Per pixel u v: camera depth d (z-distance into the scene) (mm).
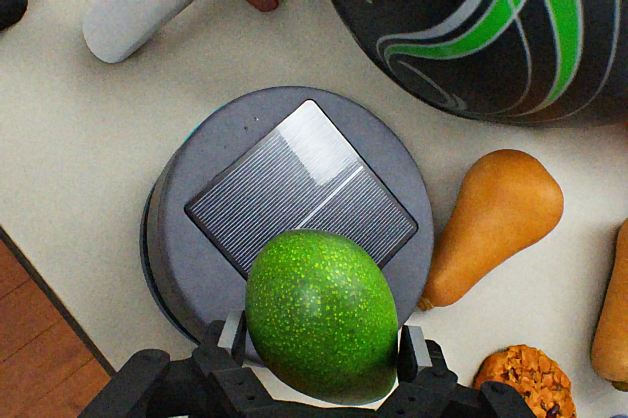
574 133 561
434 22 390
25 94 416
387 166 396
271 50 478
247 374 220
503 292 514
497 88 406
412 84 484
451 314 496
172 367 241
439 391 230
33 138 413
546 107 406
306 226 372
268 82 473
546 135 551
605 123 424
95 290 413
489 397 230
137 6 384
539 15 348
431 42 406
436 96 474
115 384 217
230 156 363
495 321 508
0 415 1049
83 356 1102
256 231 362
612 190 566
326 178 381
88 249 415
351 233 381
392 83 508
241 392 209
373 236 386
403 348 276
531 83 387
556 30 350
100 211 421
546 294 528
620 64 358
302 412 213
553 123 433
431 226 400
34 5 426
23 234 403
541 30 353
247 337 352
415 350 260
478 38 377
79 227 415
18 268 1088
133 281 421
